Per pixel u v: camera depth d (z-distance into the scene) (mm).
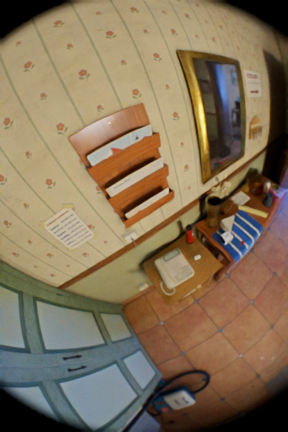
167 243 987
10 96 155
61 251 577
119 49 209
